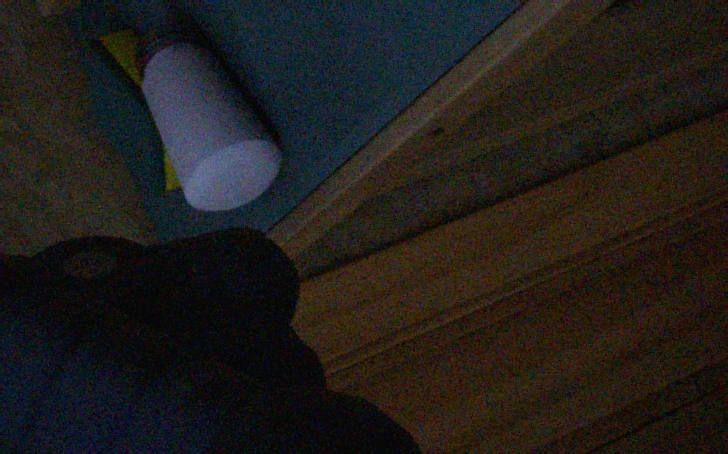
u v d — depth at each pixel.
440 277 1.219
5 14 1.196
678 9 1.272
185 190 0.912
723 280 1.368
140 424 0.129
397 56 0.772
